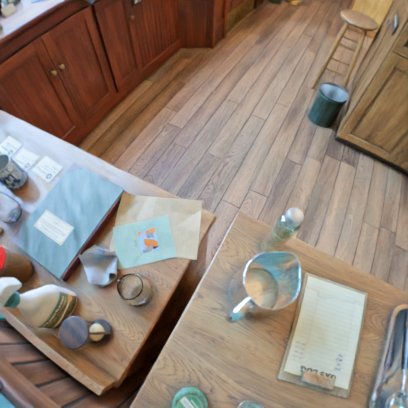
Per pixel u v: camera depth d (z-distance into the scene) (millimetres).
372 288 505
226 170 1745
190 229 710
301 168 1770
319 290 500
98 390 449
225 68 2286
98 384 456
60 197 711
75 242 650
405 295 496
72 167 759
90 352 559
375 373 425
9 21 1019
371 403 390
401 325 464
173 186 1679
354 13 1645
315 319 473
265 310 377
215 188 1678
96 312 603
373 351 445
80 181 737
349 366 430
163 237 697
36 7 1079
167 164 1758
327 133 1939
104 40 1525
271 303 489
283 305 396
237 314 372
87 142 1847
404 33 1030
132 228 706
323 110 1827
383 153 1696
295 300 496
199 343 457
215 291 503
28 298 445
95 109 1789
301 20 2882
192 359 444
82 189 724
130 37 1727
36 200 742
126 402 521
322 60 2441
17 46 1047
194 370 435
